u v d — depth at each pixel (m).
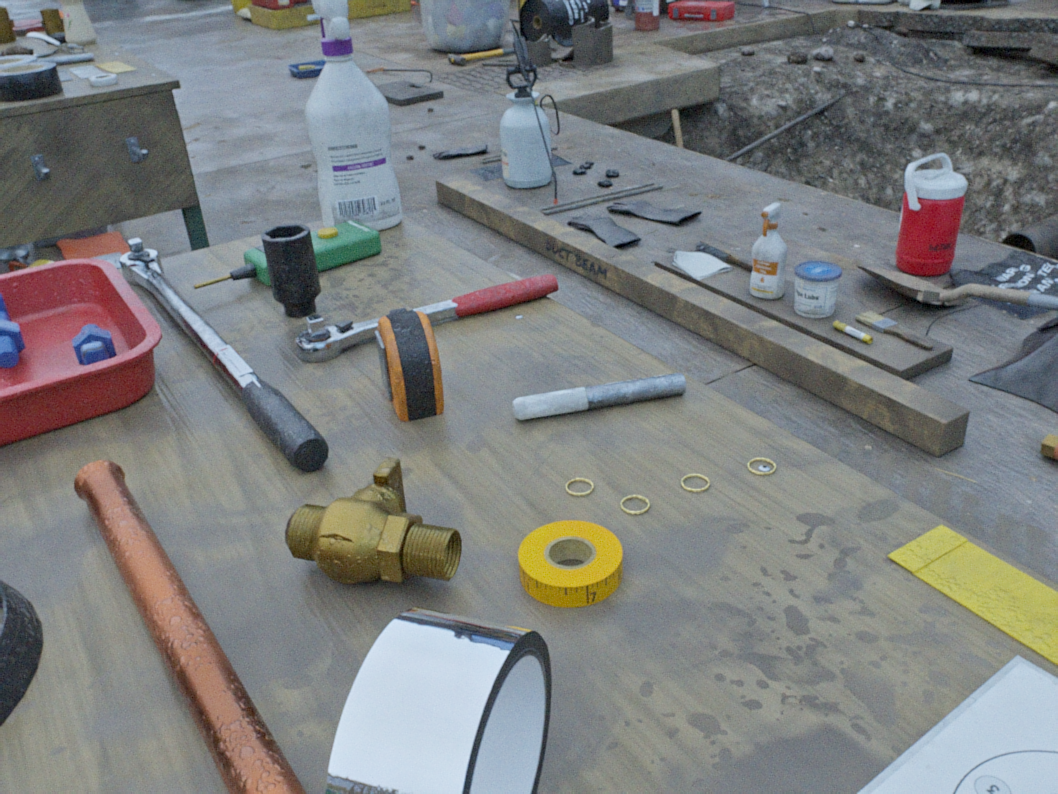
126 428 0.763
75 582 0.599
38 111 1.823
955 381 2.328
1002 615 0.526
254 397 0.739
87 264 0.954
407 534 0.560
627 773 0.452
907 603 0.540
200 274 1.045
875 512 0.614
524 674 0.428
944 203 2.751
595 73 5.710
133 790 0.460
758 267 2.685
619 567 0.561
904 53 6.446
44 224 1.908
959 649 0.508
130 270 1.018
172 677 0.501
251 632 0.551
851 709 0.478
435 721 0.352
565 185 3.855
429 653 0.373
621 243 3.253
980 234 5.803
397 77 5.952
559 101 5.171
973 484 1.963
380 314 0.925
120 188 1.958
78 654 0.543
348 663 0.525
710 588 0.561
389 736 0.353
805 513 0.617
